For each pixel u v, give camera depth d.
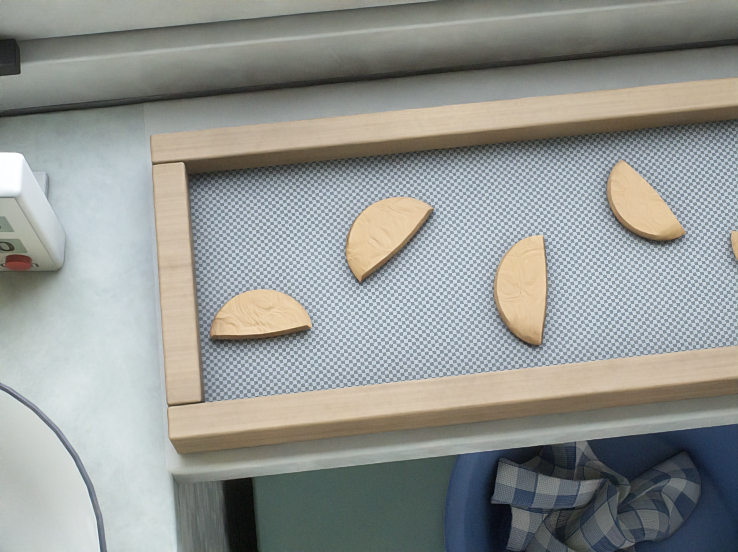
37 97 0.768
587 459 1.150
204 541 0.968
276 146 0.734
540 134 0.751
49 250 0.718
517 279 0.721
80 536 0.646
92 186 0.763
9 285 0.743
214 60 0.751
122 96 0.778
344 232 0.737
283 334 0.713
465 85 0.786
